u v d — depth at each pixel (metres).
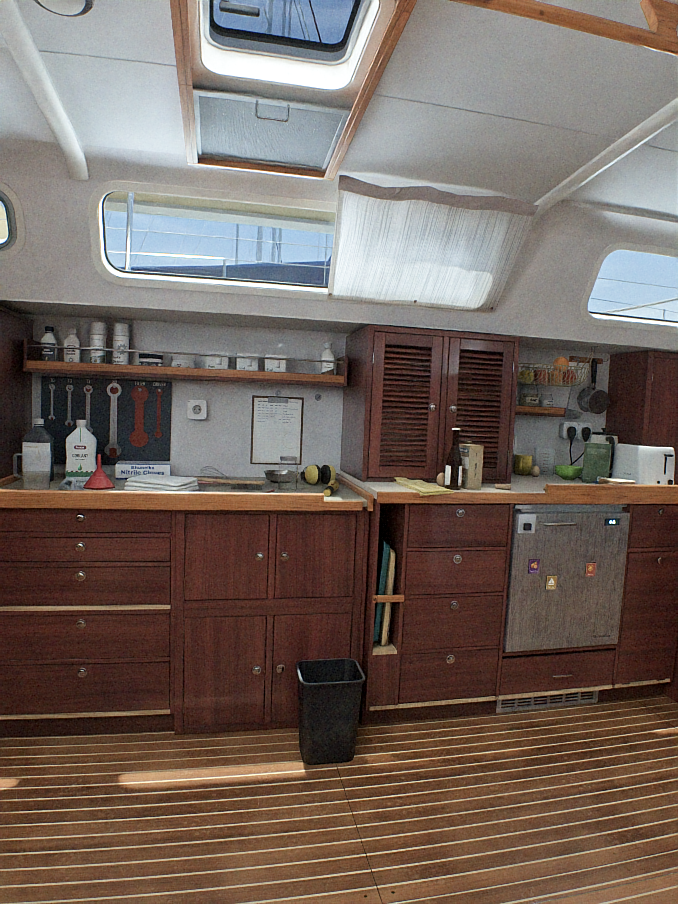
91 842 1.446
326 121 1.493
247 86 1.367
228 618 1.980
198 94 1.371
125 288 2.015
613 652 2.256
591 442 2.697
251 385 2.504
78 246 1.907
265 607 2.005
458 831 1.560
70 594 1.863
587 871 1.412
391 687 2.064
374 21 1.131
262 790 1.708
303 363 2.544
